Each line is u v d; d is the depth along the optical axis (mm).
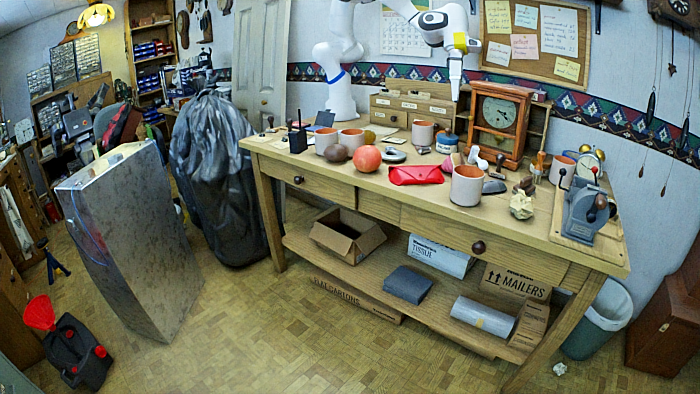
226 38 2082
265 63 1650
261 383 938
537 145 986
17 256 1176
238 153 1354
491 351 833
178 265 1211
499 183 715
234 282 1452
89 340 800
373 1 1094
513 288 994
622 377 648
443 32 860
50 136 1881
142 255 962
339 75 1286
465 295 1087
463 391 862
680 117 502
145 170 996
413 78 1260
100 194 749
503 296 1039
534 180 750
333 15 1127
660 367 527
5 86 1314
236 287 1419
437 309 1040
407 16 980
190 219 1885
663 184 636
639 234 765
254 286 1431
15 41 1222
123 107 1551
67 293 1191
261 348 1092
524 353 790
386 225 1569
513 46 899
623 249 447
